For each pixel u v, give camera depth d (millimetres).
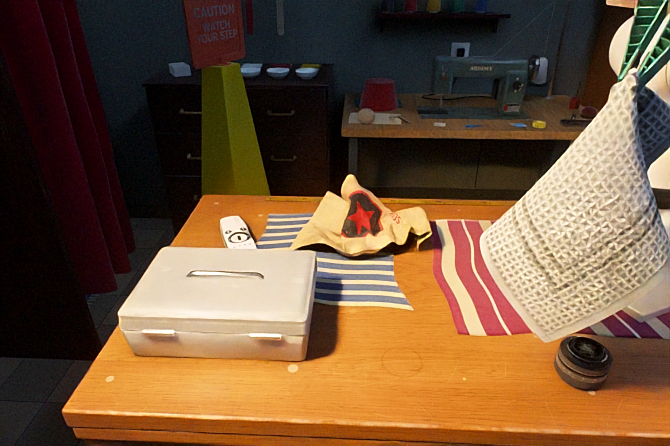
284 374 616
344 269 822
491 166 2542
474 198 2554
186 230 941
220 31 1546
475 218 983
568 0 2127
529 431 544
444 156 2526
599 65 2171
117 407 571
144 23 2264
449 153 2516
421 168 2567
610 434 540
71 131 1508
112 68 2378
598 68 2179
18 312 1709
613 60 768
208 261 698
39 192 1455
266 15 2220
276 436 571
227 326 601
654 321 704
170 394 588
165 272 674
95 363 633
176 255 712
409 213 895
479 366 628
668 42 412
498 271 518
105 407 571
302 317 597
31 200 1471
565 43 2218
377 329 690
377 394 588
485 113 2050
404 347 658
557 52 2171
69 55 1499
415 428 550
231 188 1699
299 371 620
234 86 1595
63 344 1780
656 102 436
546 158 2416
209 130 1656
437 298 753
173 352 634
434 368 625
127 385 600
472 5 2156
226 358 638
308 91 1942
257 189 1791
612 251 452
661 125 444
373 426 552
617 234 445
